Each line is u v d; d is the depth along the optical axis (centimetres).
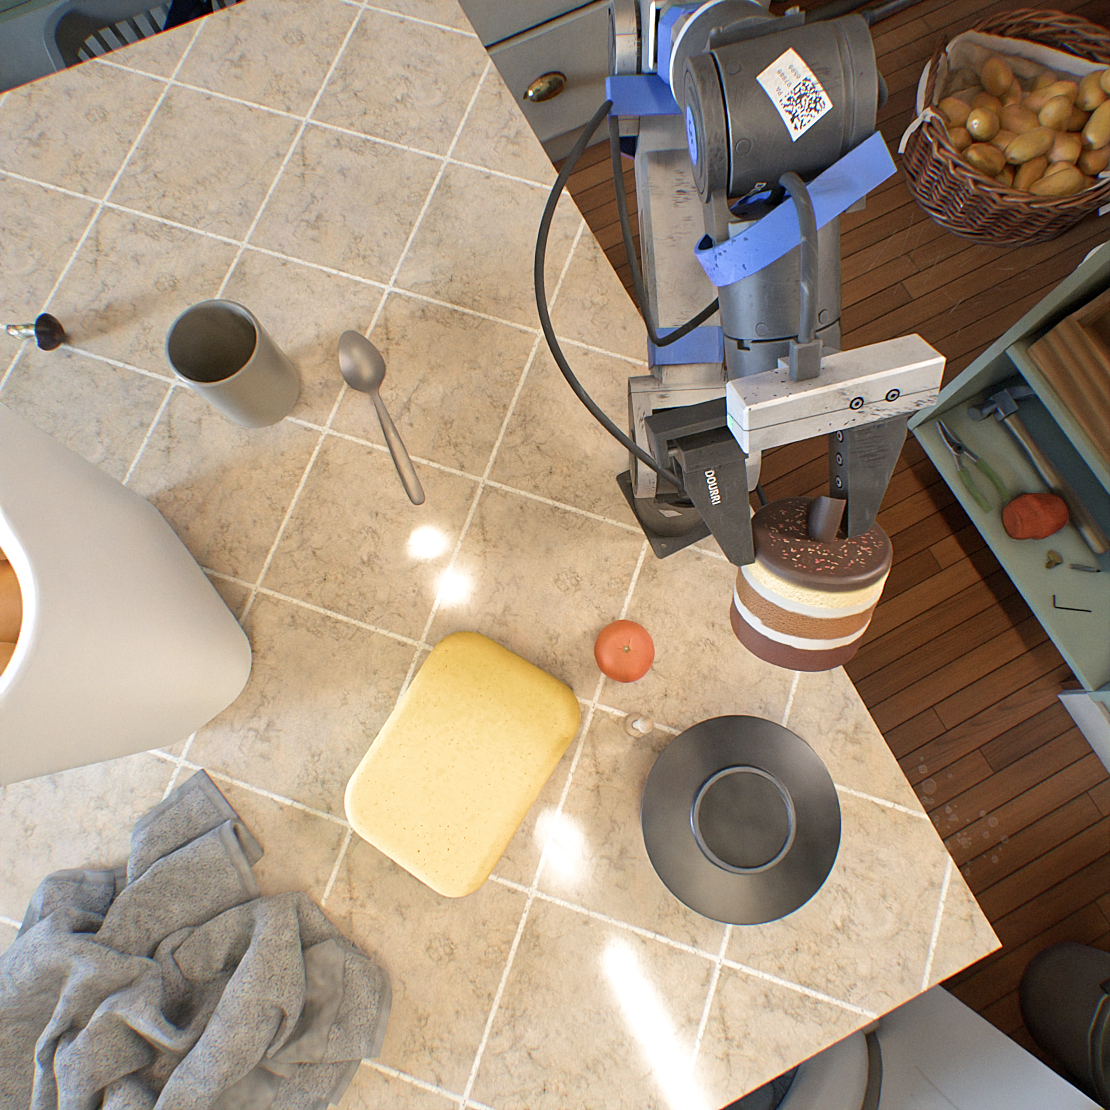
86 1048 49.9
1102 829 138.1
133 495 60.4
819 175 29.3
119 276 71.8
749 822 54.4
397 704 62.1
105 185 74.3
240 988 51.2
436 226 72.8
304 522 65.8
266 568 64.9
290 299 71.0
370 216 73.1
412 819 55.5
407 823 55.5
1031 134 153.5
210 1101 49.5
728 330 34.5
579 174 172.6
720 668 62.5
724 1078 55.4
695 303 52.0
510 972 57.3
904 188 170.9
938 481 154.4
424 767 56.4
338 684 62.5
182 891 57.2
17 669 31.4
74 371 69.5
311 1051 52.5
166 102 76.5
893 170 29.2
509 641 63.2
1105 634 117.8
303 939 56.8
